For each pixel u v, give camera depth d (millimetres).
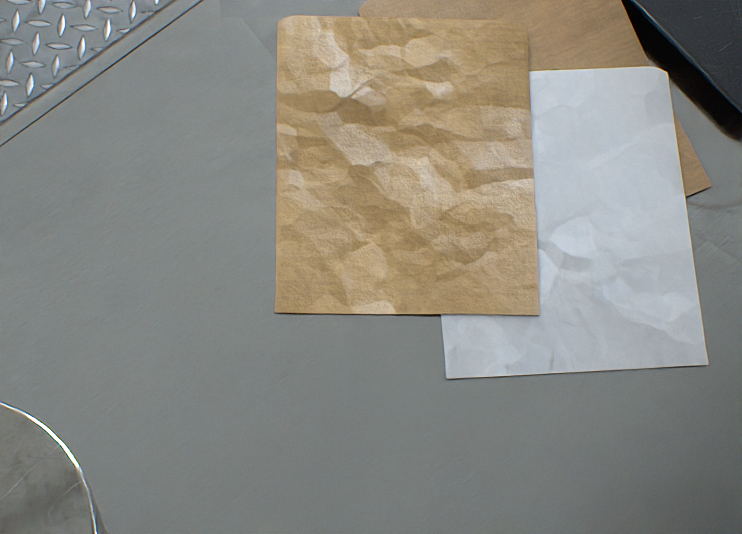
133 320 809
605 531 794
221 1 868
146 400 797
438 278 826
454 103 854
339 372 809
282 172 838
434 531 787
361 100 853
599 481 802
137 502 781
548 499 797
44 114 841
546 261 834
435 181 840
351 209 835
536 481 799
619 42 873
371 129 849
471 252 830
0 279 810
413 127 849
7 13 1854
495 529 790
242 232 828
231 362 806
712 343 829
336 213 834
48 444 613
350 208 835
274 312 816
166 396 798
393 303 821
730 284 840
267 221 831
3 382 794
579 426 810
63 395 794
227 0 869
